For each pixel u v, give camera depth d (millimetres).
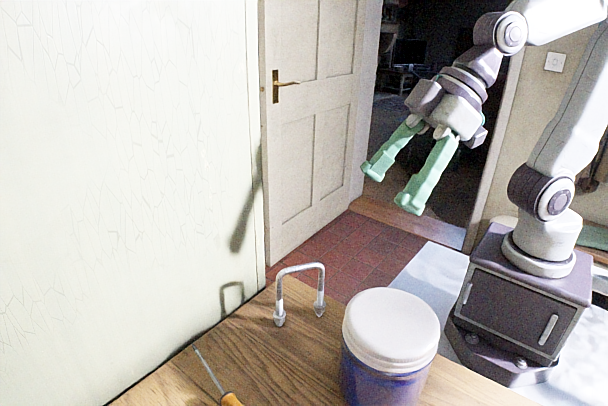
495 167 1942
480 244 637
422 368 341
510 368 594
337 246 2262
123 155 315
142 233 358
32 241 270
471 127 385
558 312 538
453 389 412
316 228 2366
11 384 280
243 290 529
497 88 3420
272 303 532
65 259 298
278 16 1483
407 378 341
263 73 1536
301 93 1785
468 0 8340
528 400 395
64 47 246
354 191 2807
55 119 258
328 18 1780
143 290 380
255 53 407
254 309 520
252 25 390
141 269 370
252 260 524
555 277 548
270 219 1888
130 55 291
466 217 2672
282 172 1875
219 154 409
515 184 530
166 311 416
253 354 449
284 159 1856
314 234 2377
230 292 505
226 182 432
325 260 2126
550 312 547
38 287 284
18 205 253
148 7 288
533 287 556
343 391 392
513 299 581
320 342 471
